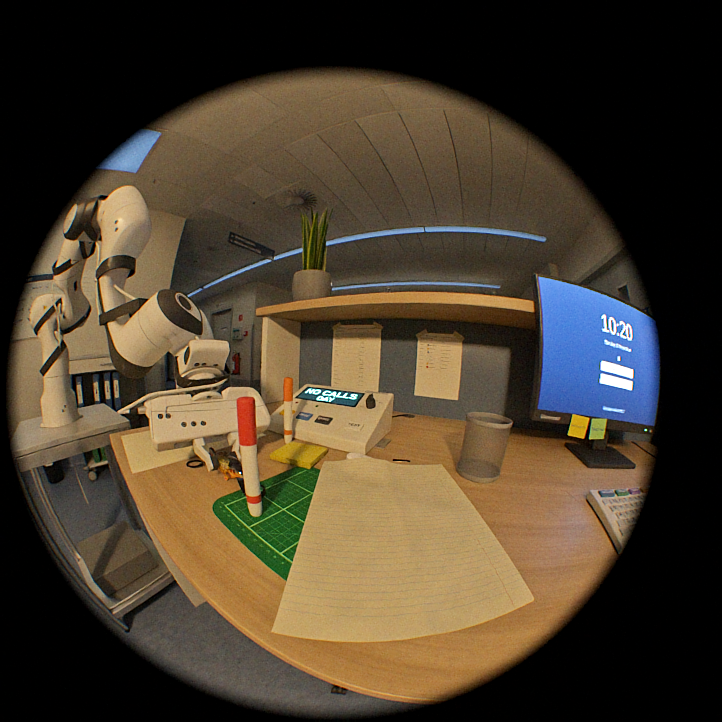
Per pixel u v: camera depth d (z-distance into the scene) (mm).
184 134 474
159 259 1583
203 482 269
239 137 719
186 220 1701
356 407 500
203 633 355
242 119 533
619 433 310
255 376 4781
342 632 89
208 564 137
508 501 225
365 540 190
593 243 678
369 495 273
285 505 244
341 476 322
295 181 1401
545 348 333
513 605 76
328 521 220
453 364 660
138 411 241
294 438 480
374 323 775
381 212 1893
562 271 1570
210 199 1449
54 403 260
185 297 301
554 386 330
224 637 372
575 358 291
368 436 411
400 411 768
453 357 657
